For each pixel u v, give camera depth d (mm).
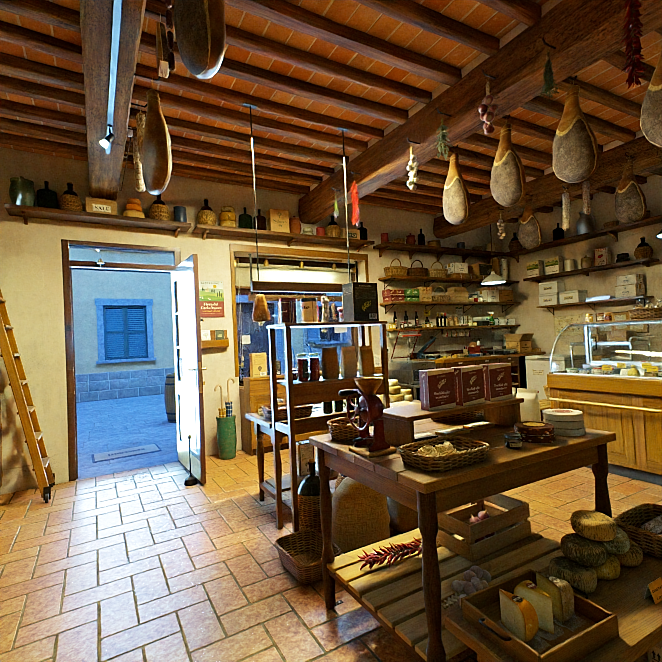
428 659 1344
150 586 2205
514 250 6827
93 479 4075
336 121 3594
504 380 1992
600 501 1835
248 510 3110
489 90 2732
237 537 2691
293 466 2551
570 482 3410
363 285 2928
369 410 1590
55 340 4045
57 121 3365
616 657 1057
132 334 10967
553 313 6559
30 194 3843
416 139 3460
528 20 2514
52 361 4027
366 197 5525
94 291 10537
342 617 1882
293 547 2425
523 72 2602
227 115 3380
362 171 4135
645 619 1188
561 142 2703
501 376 1984
